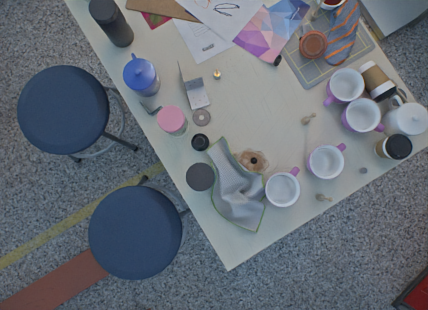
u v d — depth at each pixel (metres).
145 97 0.986
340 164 0.910
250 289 1.663
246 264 1.672
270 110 0.982
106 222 1.245
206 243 1.681
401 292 1.660
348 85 0.978
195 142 0.939
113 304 1.659
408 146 0.868
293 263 1.672
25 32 1.766
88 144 1.280
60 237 1.685
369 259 1.672
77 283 1.584
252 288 1.663
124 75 0.892
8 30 1.767
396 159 0.876
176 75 0.991
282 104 0.984
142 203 1.250
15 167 1.712
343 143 0.922
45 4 1.777
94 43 0.999
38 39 1.763
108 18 0.824
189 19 0.999
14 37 1.764
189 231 1.685
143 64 0.893
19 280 1.669
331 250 1.676
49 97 1.282
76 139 1.269
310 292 1.661
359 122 0.973
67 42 1.761
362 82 0.919
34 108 1.279
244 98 0.985
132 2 1.003
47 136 1.270
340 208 1.692
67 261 1.676
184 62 0.994
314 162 0.964
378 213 1.689
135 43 0.999
